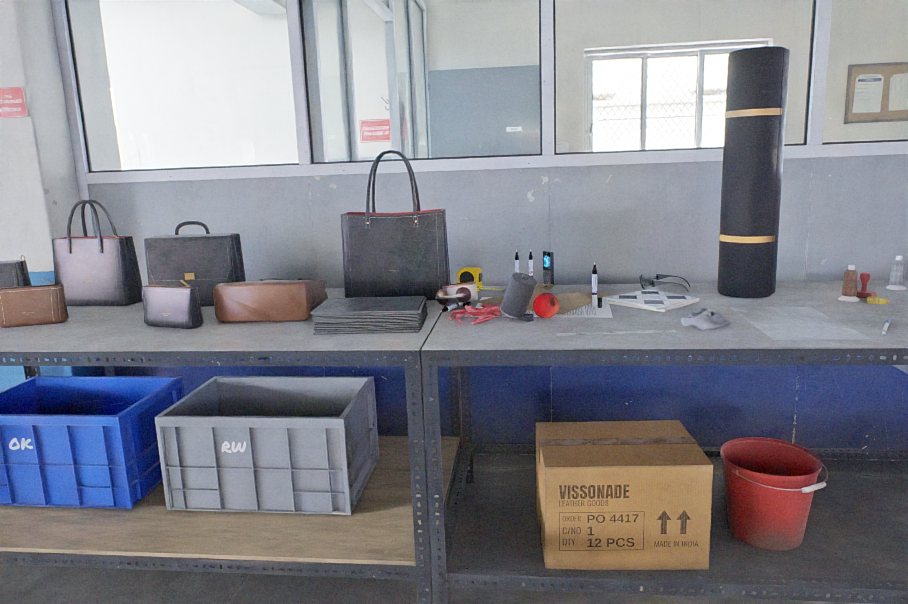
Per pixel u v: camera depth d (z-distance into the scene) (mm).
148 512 2113
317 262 2802
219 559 1864
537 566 2089
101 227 2881
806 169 2508
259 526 2005
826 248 2557
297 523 2014
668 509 2005
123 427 2110
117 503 2140
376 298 2002
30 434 2125
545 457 2059
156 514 2099
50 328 2049
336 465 2023
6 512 2147
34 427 2114
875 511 2331
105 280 2340
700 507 1999
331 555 1841
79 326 2061
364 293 2250
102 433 2079
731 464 2135
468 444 2603
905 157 2461
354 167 2696
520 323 1888
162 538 1959
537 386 2801
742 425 2735
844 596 1673
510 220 2674
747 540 2160
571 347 1629
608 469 1987
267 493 2070
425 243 2208
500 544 2216
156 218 2844
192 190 2800
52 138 2706
